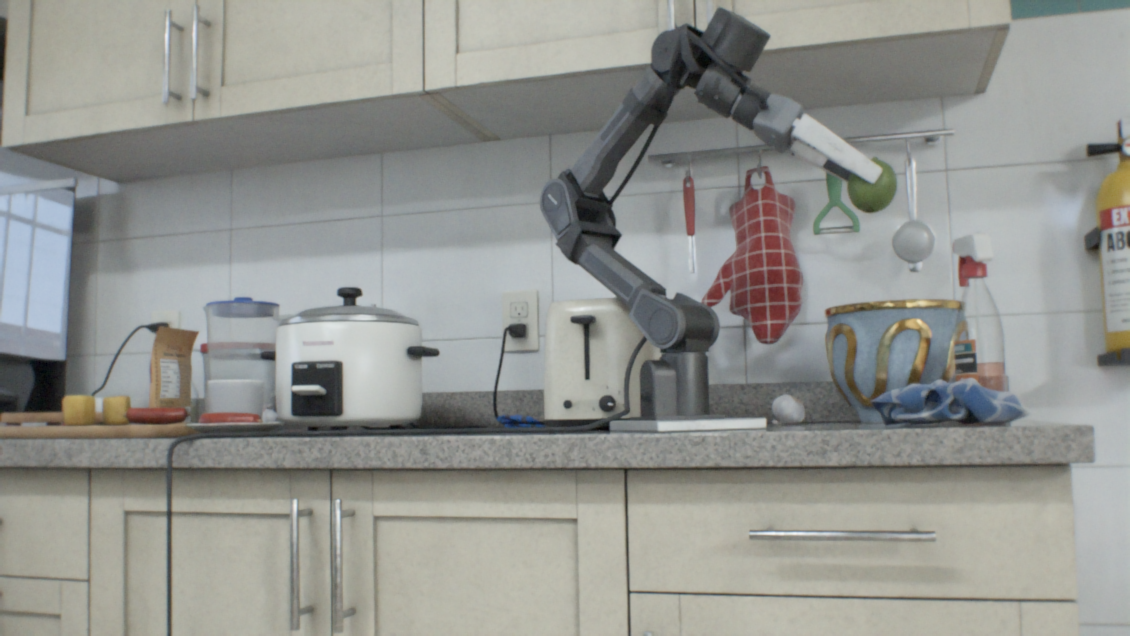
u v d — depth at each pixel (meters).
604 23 1.533
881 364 1.409
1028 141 1.634
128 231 2.146
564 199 1.432
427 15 1.614
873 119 1.710
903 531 1.063
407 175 1.960
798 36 1.437
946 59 1.495
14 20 1.874
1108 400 1.569
